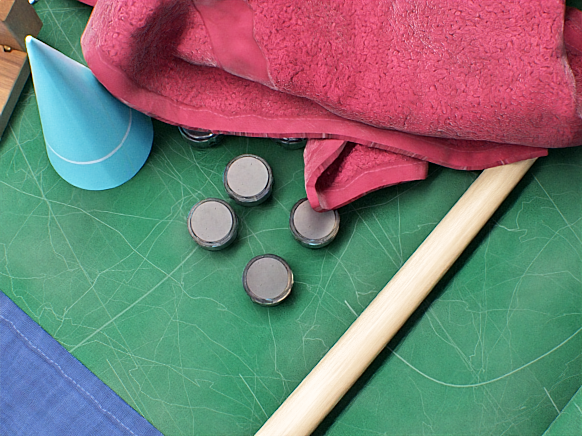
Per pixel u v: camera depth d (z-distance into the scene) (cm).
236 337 48.8
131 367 48.5
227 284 49.3
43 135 50.9
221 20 44.6
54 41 51.9
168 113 46.4
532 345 48.6
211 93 48.0
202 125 47.4
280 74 45.0
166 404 48.2
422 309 49.0
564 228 49.8
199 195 50.2
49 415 48.0
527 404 48.0
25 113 51.1
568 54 48.6
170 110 46.6
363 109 46.2
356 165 48.1
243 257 49.6
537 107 42.8
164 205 50.1
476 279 49.3
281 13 43.9
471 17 42.6
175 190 50.2
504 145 48.6
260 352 48.6
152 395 48.2
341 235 49.8
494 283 49.2
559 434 43.7
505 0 41.8
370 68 46.0
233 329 48.9
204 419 48.0
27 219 50.0
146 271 49.4
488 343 48.7
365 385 48.3
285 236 49.8
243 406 48.1
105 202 50.1
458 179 50.3
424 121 45.6
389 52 45.9
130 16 42.1
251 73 45.5
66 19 52.1
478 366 48.4
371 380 48.3
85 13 52.2
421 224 49.8
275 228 49.8
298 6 44.1
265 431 46.1
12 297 49.2
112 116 45.5
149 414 48.1
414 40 44.9
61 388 48.2
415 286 47.3
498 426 47.8
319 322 48.9
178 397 48.2
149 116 50.8
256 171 48.6
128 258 49.6
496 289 49.2
